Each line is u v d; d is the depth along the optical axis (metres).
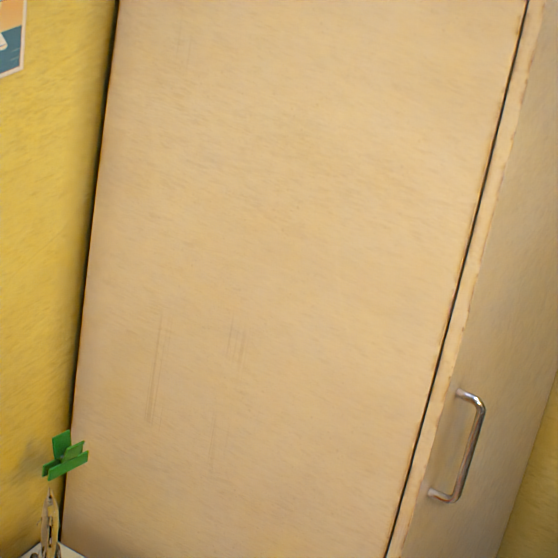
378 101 1.205
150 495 1.525
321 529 1.409
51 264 1.417
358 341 1.304
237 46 1.262
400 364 1.287
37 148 1.313
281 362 1.361
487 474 1.623
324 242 1.286
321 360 1.334
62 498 1.634
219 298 1.375
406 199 1.224
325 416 1.355
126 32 1.324
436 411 1.286
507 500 1.837
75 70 1.321
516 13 1.107
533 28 1.106
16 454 1.495
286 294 1.330
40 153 1.321
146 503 1.533
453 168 1.188
